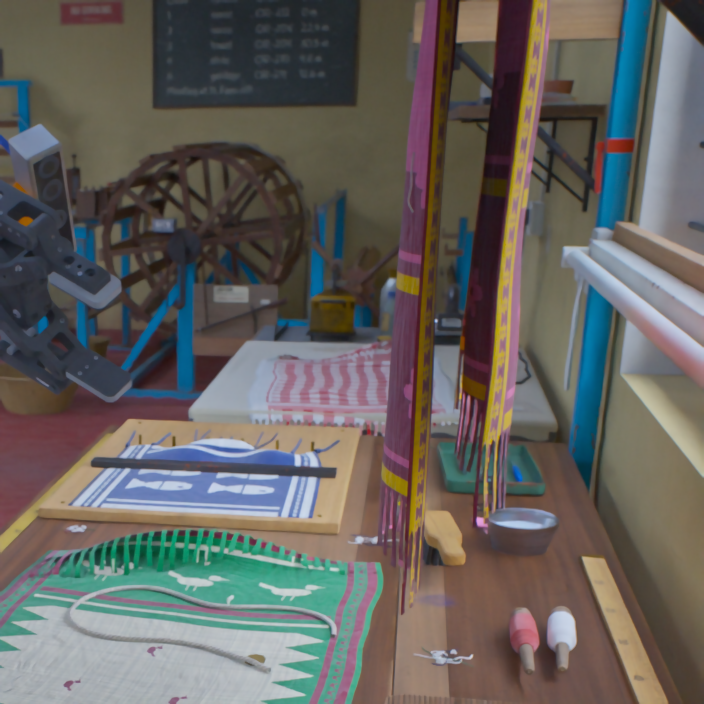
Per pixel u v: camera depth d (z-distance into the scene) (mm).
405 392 1026
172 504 1839
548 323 3151
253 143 7676
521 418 2541
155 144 7799
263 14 7401
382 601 1508
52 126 7892
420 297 886
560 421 2771
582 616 1457
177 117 7715
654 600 1648
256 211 7814
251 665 1326
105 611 1482
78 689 1275
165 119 7734
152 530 1783
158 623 1445
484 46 7224
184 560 1606
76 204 7368
